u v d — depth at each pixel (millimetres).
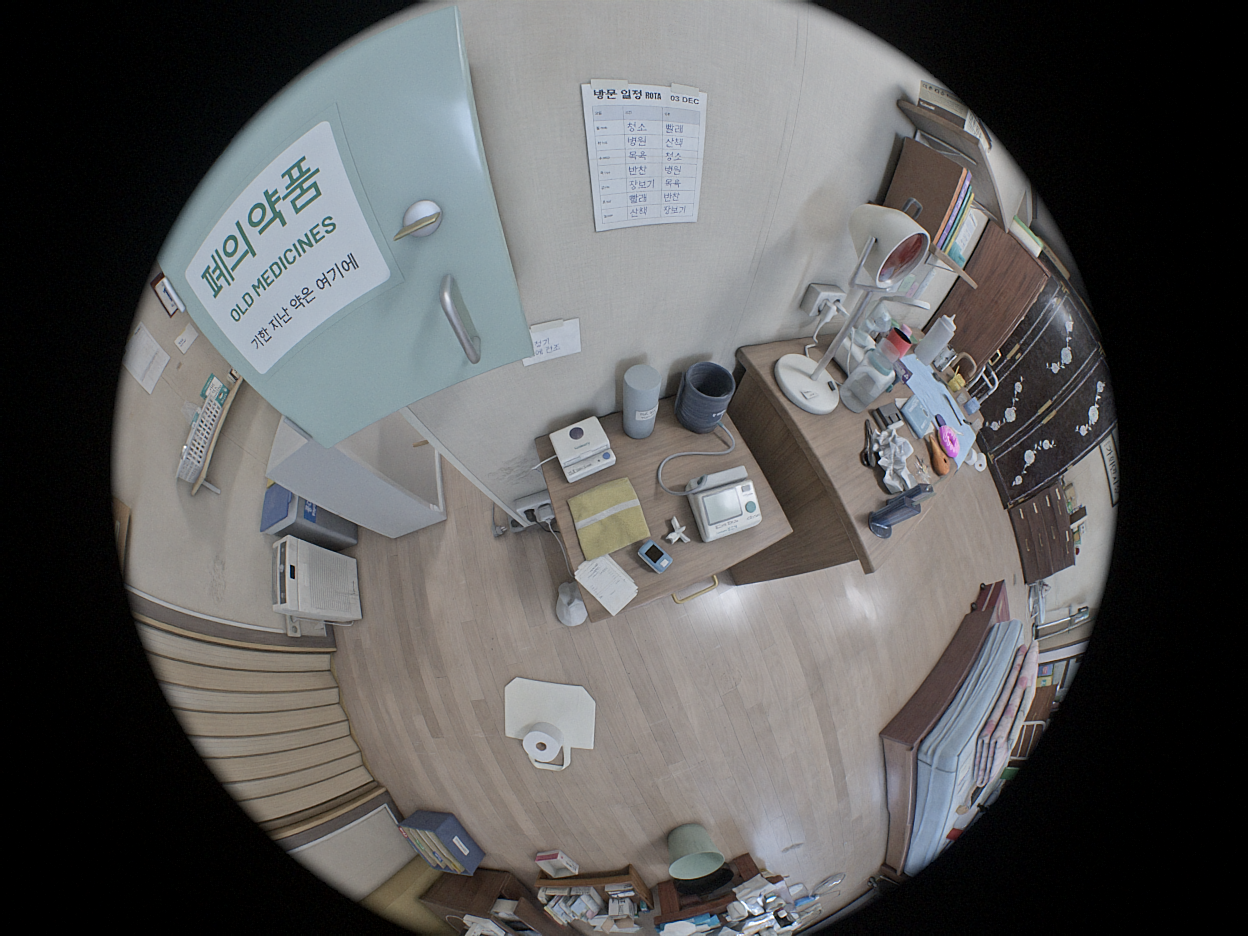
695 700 850
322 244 75
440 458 1319
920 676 683
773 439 604
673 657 934
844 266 414
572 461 561
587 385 550
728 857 385
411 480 997
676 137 181
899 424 471
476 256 144
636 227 295
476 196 107
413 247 117
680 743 766
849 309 560
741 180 243
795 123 140
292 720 338
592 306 394
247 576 465
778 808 520
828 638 902
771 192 260
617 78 102
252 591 466
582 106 131
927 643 763
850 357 523
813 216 299
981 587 783
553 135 158
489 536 1151
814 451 470
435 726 758
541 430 621
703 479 482
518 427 582
